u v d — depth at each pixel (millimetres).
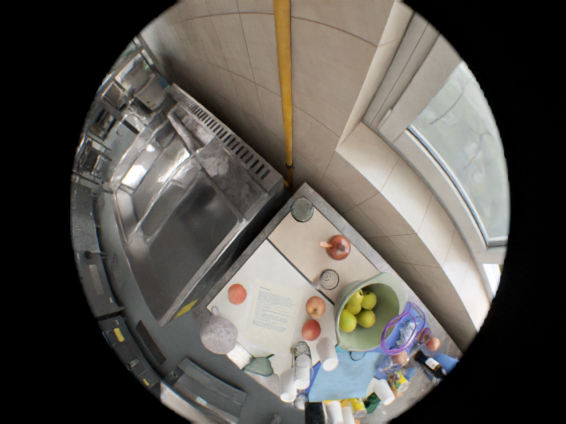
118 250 1391
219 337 393
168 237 531
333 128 395
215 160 642
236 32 287
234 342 422
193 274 497
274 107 528
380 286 451
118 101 1924
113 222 1496
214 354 1131
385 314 417
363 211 614
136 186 598
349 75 230
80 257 782
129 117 2091
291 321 502
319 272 544
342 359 451
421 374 366
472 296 312
